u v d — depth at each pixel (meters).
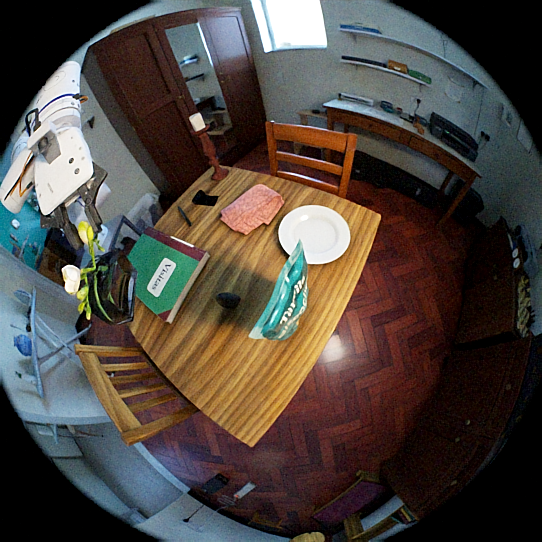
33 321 0.449
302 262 0.260
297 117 1.666
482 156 0.564
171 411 0.929
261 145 2.039
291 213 0.500
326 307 0.397
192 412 0.439
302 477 0.622
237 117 1.476
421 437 0.455
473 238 1.062
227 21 0.429
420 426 0.534
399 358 0.881
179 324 0.432
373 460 0.586
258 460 0.728
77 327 1.314
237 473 0.678
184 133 1.170
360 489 0.392
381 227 1.281
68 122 0.065
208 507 0.420
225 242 0.515
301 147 1.893
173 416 0.369
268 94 1.514
